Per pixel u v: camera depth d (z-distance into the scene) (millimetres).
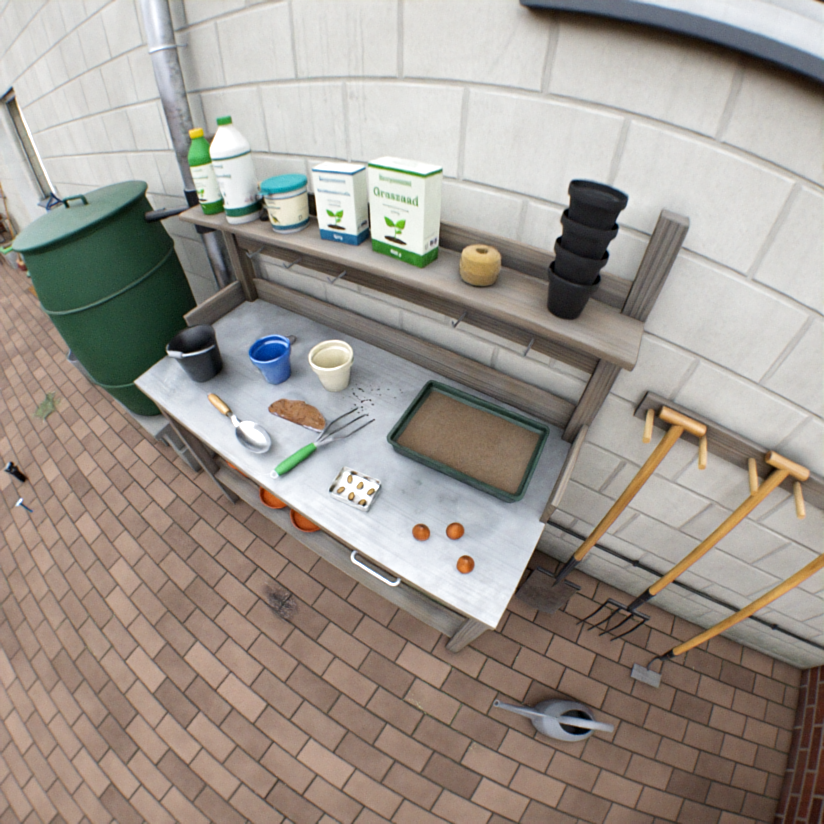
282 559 1571
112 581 1413
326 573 1545
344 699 1220
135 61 860
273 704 1183
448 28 515
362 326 1149
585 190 518
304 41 637
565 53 466
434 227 685
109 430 1969
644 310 633
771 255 498
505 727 1163
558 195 652
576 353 791
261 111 826
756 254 513
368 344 1192
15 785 733
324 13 573
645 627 1389
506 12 455
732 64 349
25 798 714
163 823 815
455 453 899
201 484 1784
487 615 695
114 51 858
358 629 1400
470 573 751
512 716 1189
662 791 945
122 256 1026
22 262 3462
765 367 624
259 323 1258
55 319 1034
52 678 1075
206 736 1068
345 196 704
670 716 1136
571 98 516
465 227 727
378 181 641
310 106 759
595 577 1543
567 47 457
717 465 840
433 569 755
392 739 1133
